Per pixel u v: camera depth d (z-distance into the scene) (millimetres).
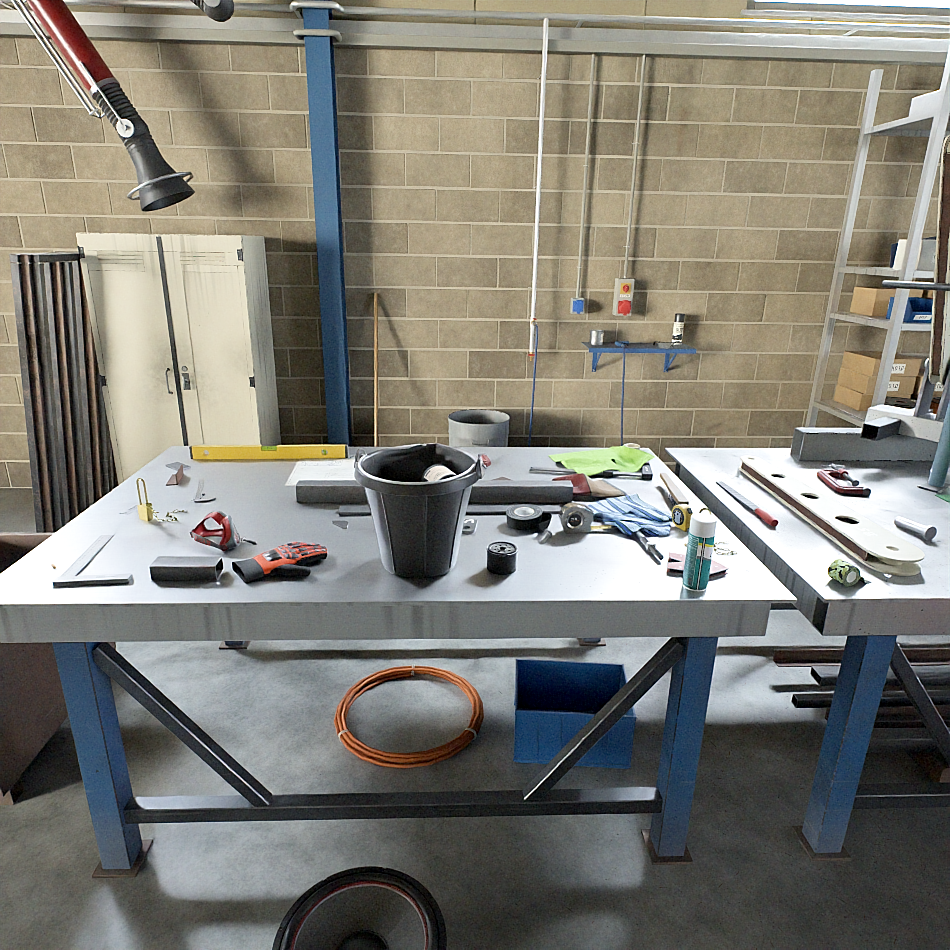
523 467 2574
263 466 2534
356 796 1908
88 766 1775
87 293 3810
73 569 1715
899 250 3847
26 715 2182
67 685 1690
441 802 1893
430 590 1657
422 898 1625
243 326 3911
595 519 2101
